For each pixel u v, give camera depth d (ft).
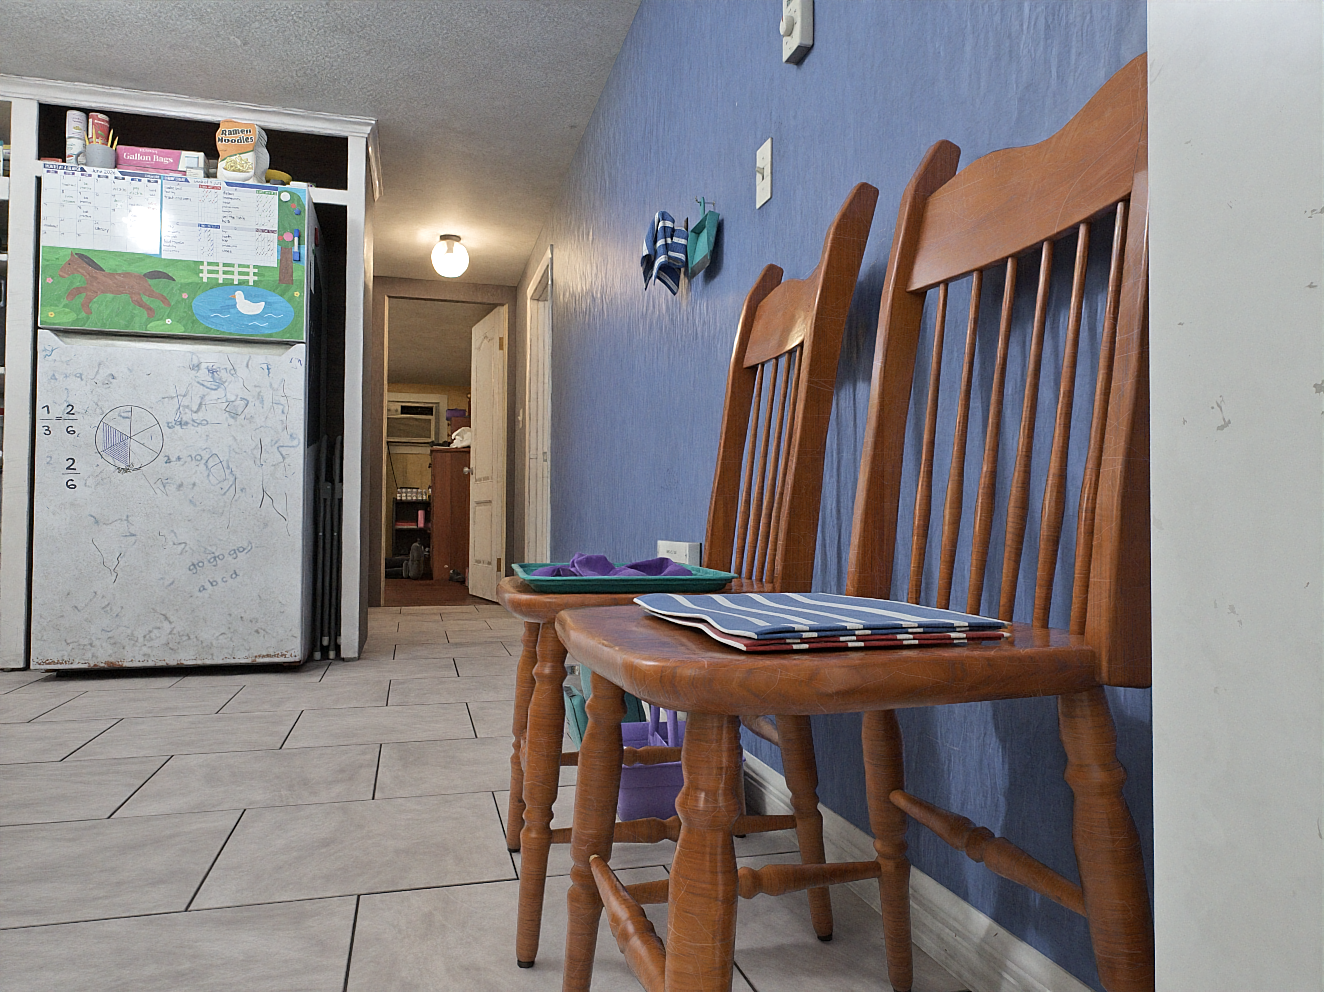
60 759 6.660
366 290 12.283
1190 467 1.403
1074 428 2.987
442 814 5.462
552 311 14.456
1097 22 2.909
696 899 1.897
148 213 10.122
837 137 4.703
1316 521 1.206
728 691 1.864
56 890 4.305
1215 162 1.366
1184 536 1.412
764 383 5.643
